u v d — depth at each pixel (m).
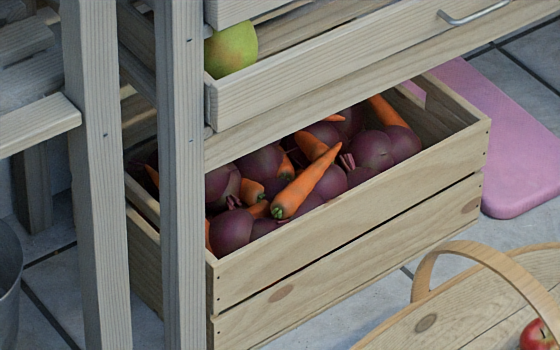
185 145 1.832
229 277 2.060
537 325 2.106
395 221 2.242
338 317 2.238
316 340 2.205
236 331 2.133
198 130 1.832
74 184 1.857
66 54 1.736
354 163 2.279
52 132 1.742
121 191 1.854
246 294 2.103
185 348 2.037
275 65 1.821
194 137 1.834
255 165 2.271
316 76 1.874
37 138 1.733
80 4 1.663
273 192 2.241
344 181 2.251
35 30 1.861
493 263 1.915
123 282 1.943
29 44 1.843
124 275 1.937
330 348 2.195
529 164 2.439
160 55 1.769
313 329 2.220
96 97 1.749
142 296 2.244
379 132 2.306
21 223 2.355
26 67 1.809
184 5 1.711
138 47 1.910
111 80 1.749
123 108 2.271
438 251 1.985
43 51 1.861
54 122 1.739
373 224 2.207
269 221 2.177
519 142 2.477
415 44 2.009
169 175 1.866
